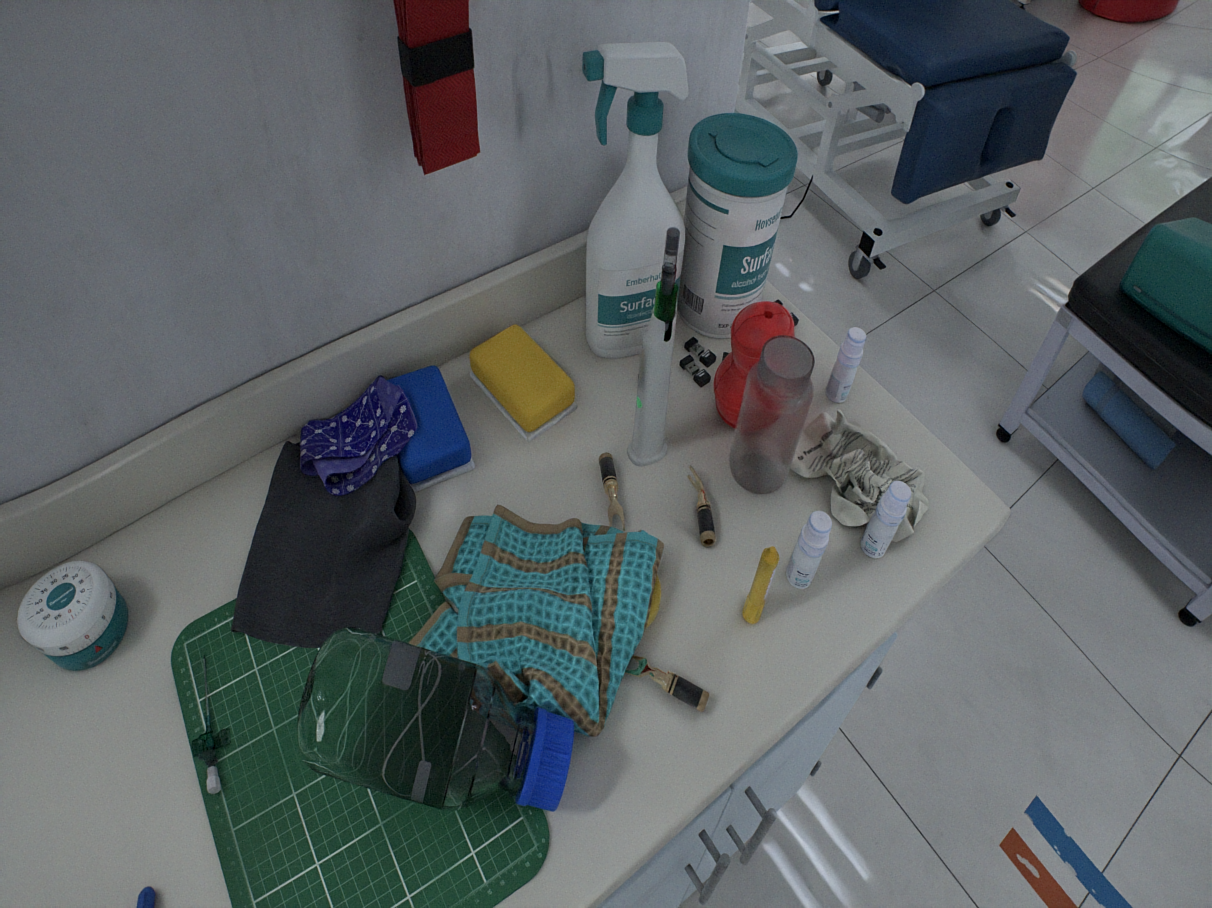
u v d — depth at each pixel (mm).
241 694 538
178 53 454
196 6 445
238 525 625
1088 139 2948
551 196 739
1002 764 1391
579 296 820
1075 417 1773
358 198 608
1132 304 1494
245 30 471
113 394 560
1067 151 2861
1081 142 2924
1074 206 2607
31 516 549
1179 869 1289
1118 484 1656
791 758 923
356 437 671
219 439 631
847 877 1263
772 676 577
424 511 645
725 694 566
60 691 527
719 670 577
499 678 510
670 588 616
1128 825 1325
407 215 648
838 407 750
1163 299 1439
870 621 610
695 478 671
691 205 720
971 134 1898
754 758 550
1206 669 1529
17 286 474
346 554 588
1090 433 1745
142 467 593
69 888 456
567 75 666
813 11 1990
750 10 3364
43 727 512
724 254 722
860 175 2575
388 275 672
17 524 546
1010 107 1934
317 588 588
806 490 685
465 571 594
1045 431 1761
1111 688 1492
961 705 1459
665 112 769
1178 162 2879
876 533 625
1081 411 1787
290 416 667
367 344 676
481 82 616
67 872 461
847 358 712
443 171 645
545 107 672
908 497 593
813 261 2267
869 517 658
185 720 522
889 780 1366
